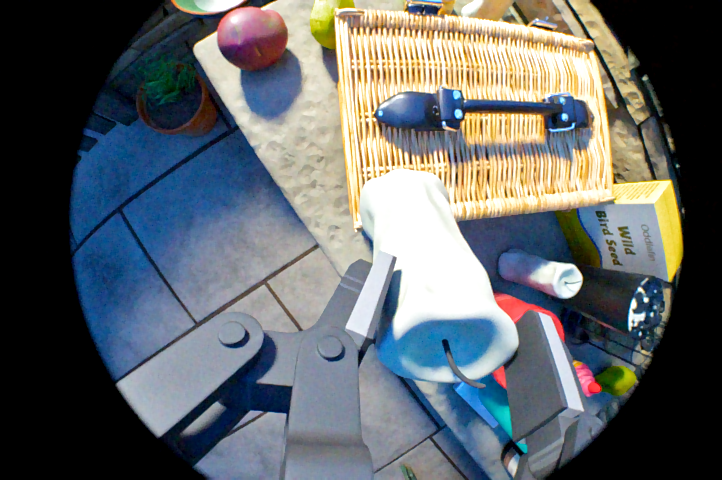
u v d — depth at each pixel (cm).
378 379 120.4
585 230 38.7
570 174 28.4
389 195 14.2
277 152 34.8
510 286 42.1
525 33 25.9
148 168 98.9
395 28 23.7
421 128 23.0
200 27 85.4
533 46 26.7
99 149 93.9
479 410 40.4
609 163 28.6
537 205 26.7
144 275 100.0
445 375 9.2
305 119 35.3
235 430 109.6
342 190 36.6
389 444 123.0
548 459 5.2
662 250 27.4
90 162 93.1
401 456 125.3
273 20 28.8
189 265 103.6
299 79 34.9
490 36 25.5
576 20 32.7
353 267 8.4
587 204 28.2
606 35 30.1
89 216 94.2
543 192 27.4
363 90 23.6
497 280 41.6
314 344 5.3
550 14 34.8
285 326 111.8
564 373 6.5
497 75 26.4
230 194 105.6
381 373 120.5
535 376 7.1
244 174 106.3
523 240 42.2
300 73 34.8
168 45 82.3
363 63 23.0
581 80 27.8
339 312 6.8
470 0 38.9
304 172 35.5
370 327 6.2
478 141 25.8
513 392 7.7
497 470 44.0
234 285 107.3
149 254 100.4
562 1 32.1
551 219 43.1
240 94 33.5
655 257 28.9
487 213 25.8
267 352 5.3
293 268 111.4
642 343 54.3
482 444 42.9
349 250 37.1
